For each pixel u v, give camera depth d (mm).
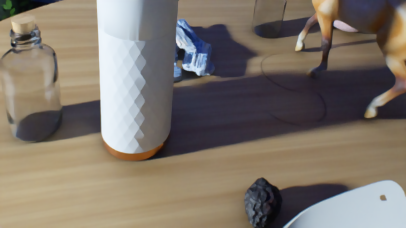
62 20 459
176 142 290
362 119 335
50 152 272
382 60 434
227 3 550
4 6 1020
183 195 248
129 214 233
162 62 241
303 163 282
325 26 362
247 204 233
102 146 280
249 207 231
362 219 198
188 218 234
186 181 258
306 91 365
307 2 581
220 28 474
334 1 343
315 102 351
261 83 371
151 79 241
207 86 359
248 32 470
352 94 368
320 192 260
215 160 277
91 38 424
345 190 263
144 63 233
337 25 483
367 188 201
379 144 308
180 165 270
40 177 252
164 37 234
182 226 229
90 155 272
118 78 239
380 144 308
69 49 399
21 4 1037
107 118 261
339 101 356
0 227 221
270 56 421
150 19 221
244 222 235
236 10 530
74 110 314
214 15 508
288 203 250
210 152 283
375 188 200
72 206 235
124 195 245
